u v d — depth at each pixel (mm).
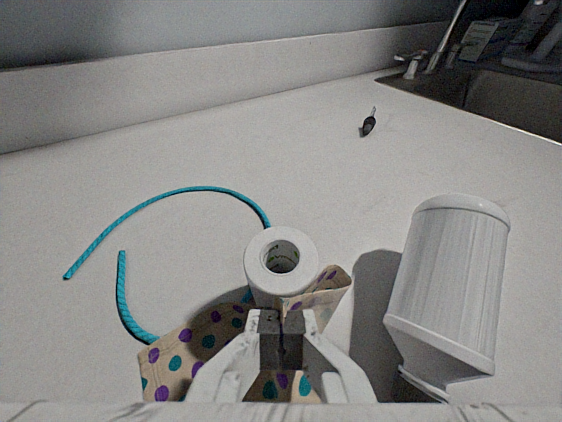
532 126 586
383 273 180
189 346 138
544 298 166
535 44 811
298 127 366
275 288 97
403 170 281
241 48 384
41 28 266
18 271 180
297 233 119
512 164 291
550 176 273
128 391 127
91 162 292
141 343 144
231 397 52
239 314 141
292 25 429
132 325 147
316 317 119
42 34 270
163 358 135
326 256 191
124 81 325
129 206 234
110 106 336
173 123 376
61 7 264
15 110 284
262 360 78
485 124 377
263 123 377
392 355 140
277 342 77
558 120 545
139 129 360
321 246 198
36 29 265
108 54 314
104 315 156
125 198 243
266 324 81
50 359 138
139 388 128
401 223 218
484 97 646
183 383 127
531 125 587
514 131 359
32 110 292
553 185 261
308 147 321
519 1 838
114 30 301
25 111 289
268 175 273
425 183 263
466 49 674
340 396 52
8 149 305
